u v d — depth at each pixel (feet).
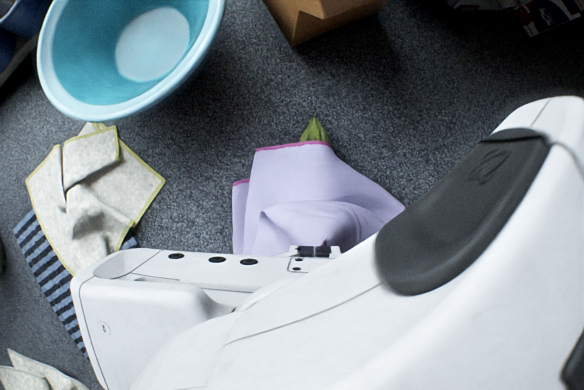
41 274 1.180
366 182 1.115
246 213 1.139
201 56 0.789
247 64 1.109
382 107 1.139
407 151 1.162
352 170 1.107
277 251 1.080
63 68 0.836
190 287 0.314
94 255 1.067
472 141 1.161
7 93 1.076
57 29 0.787
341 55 1.111
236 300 0.383
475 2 0.855
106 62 1.020
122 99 0.869
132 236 1.166
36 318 1.225
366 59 1.115
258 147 1.149
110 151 1.109
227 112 1.131
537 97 1.138
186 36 1.058
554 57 1.110
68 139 1.122
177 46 1.064
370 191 1.122
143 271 0.432
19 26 0.780
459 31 1.099
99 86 0.937
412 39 1.105
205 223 1.180
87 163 1.085
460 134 1.156
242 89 1.121
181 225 1.179
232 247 1.193
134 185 1.148
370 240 0.173
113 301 0.300
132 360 0.312
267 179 1.105
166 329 0.300
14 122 1.098
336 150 1.156
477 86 1.132
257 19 1.086
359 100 1.135
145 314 0.299
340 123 1.144
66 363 1.259
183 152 1.145
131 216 1.160
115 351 0.312
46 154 1.126
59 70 0.819
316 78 1.122
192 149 1.144
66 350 1.248
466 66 1.120
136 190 1.151
